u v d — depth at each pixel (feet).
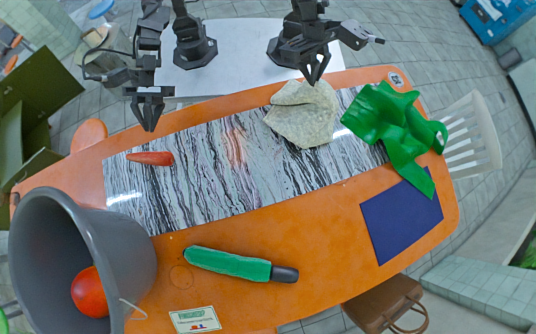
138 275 0.935
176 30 1.893
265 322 1.243
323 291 1.298
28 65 2.528
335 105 1.364
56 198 0.652
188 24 1.838
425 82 4.628
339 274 1.327
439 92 4.568
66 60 4.982
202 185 1.477
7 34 5.243
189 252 1.246
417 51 4.946
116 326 0.546
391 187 1.465
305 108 1.452
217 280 1.325
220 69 2.274
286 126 1.473
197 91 2.203
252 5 5.210
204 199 1.454
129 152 1.538
